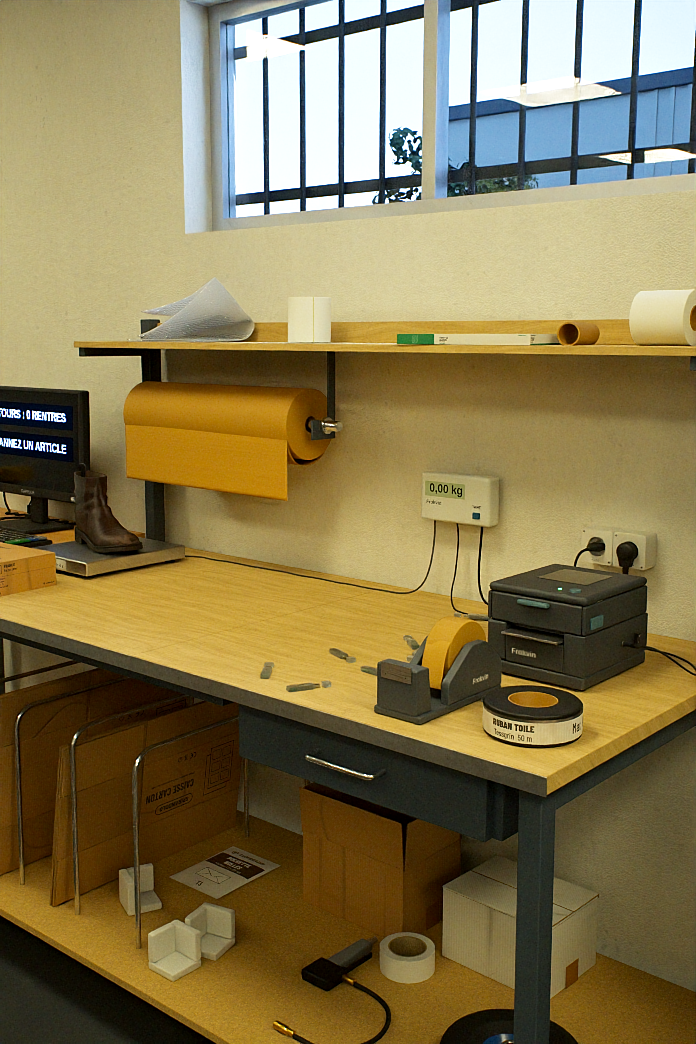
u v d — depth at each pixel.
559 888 2.408
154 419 2.931
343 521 2.839
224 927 2.474
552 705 1.698
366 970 2.386
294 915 2.609
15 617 2.426
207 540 3.184
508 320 2.412
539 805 1.621
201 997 2.290
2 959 2.725
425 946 2.390
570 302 2.354
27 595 2.629
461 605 2.538
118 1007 2.531
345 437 2.802
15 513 3.647
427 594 2.645
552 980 2.282
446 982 2.344
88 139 3.319
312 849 2.633
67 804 2.593
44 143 3.458
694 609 2.254
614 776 2.417
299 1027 2.192
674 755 2.320
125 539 2.870
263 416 2.672
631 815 2.401
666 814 2.348
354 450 2.788
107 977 2.388
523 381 2.450
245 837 3.010
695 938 2.338
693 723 2.011
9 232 3.633
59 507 3.632
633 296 2.261
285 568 2.936
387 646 2.204
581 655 1.908
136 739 2.709
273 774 3.117
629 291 2.266
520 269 2.422
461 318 2.536
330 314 2.623
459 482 2.524
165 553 2.965
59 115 3.394
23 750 2.747
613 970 2.391
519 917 1.668
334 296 2.772
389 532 2.745
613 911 2.458
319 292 2.803
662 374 2.240
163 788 2.822
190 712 2.829
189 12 3.032
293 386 2.898
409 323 2.584
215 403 2.788
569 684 1.930
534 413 2.441
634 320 2.039
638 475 2.299
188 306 2.846
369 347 2.344
